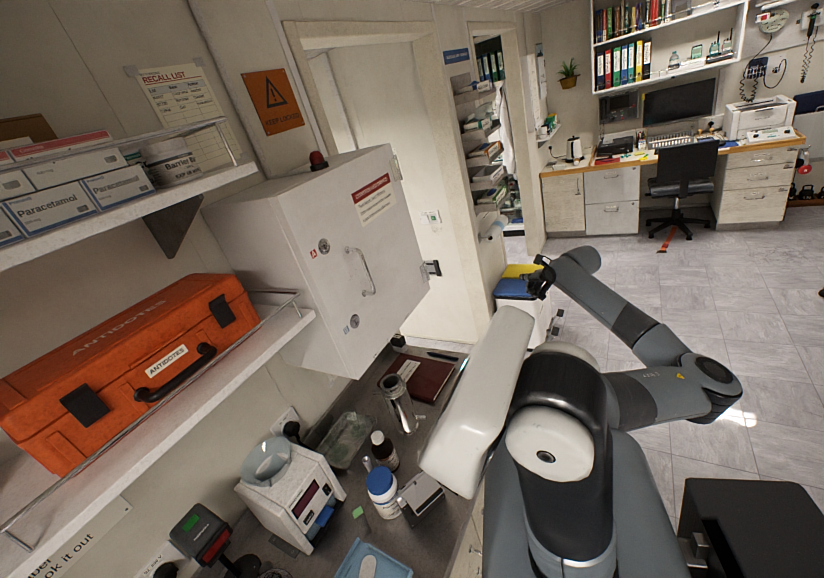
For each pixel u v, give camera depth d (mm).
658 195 3148
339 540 844
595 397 193
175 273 770
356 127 2234
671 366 569
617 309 698
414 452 996
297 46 1013
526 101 3054
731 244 2965
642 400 500
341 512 902
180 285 712
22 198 400
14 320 571
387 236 958
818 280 2368
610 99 3470
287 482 814
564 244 3739
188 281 721
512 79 2954
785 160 2708
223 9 843
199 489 824
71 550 633
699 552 314
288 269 763
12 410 443
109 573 685
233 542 876
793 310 2211
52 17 599
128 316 633
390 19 1404
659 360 623
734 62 3023
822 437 1573
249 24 900
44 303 599
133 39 695
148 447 505
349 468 1007
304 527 810
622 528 304
